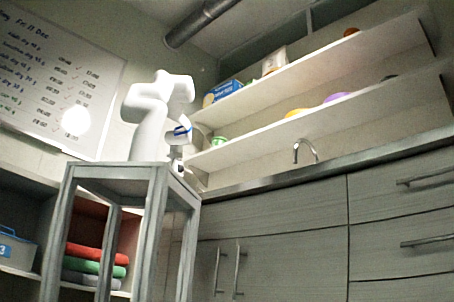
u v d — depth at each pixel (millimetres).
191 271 1017
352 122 1490
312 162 1648
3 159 1404
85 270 1201
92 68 1919
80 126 1778
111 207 1155
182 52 2560
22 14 1601
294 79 1771
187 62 2572
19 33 1574
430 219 610
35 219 1462
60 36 1785
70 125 1731
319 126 1558
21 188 1278
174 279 1200
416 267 593
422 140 651
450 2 1268
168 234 1340
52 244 812
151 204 805
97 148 1829
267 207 991
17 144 1481
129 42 2196
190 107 2474
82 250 1216
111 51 2067
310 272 793
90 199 1270
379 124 1420
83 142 1771
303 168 891
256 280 913
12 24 1544
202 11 2127
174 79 1359
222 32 2531
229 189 1092
